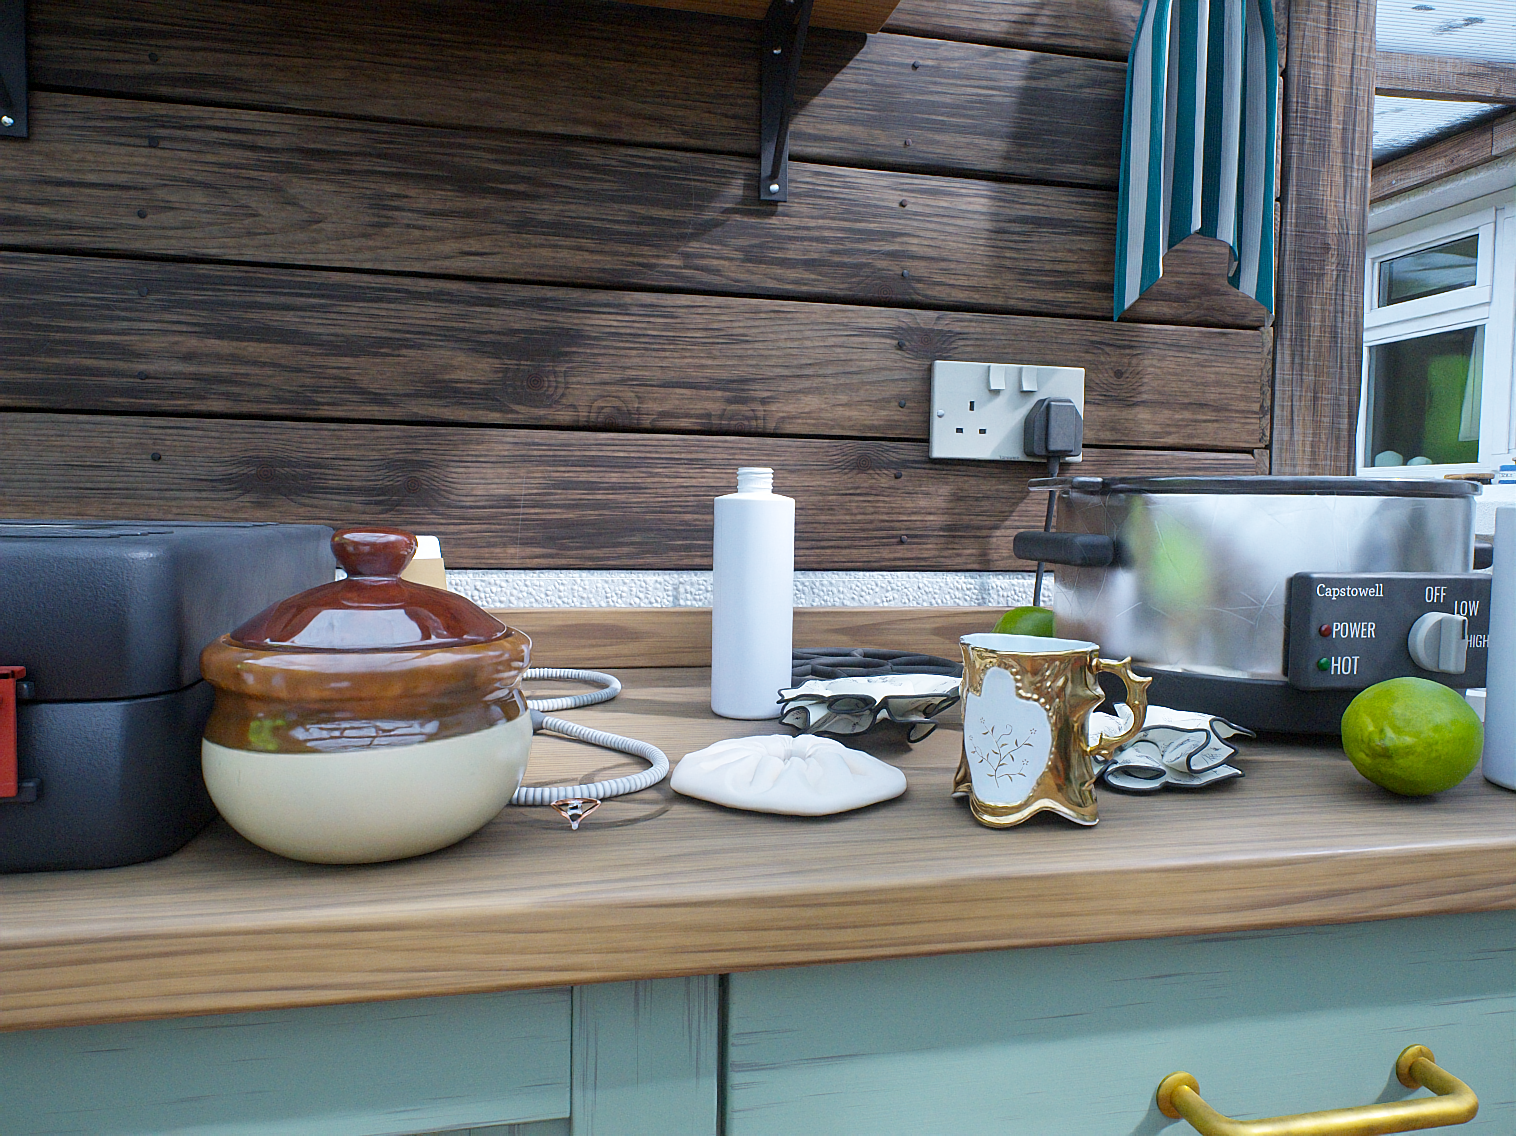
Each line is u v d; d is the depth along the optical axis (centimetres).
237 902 34.1
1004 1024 41.5
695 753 50.0
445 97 81.2
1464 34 241.5
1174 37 90.2
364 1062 36.2
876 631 89.1
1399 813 47.0
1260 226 91.2
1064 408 90.0
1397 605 56.9
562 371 84.3
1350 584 56.3
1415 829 44.6
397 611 37.8
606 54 83.6
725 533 64.7
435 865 38.0
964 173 91.3
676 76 84.9
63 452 76.8
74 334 76.5
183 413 78.8
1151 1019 43.0
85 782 36.2
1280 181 98.4
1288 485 57.7
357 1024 36.0
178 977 32.5
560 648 83.3
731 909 36.4
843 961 37.5
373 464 81.6
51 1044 33.9
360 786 35.3
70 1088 34.1
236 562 45.0
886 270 89.7
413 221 81.1
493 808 39.5
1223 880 40.7
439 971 34.3
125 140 76.5
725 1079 39.7
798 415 88.8
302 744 35.2
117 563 36.1
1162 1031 43.1
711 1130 39.1
